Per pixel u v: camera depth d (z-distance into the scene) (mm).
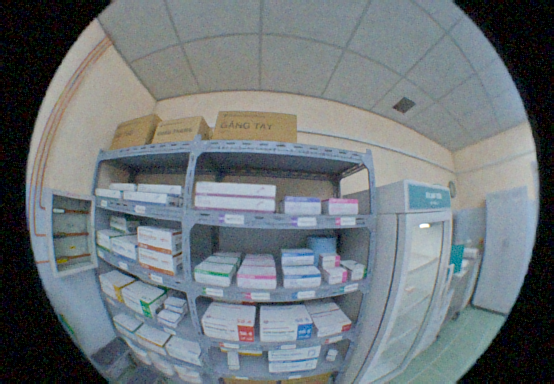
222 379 491
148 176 969
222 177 1029
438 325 508
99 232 452
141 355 325
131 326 403
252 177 1079
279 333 531
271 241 1030
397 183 548
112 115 553
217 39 599
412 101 958
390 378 332
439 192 545
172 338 504
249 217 583
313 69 917
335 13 407
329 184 1142
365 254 737
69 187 267
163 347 404
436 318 514
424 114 1069
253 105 1166
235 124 694
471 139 1000
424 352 446
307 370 490
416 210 503
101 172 561
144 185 655
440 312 524
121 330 336
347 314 759
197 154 587
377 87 963
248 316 597
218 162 912
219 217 567
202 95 1128
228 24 496
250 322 548
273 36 629
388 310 446
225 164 962
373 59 687
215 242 960
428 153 1415
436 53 358
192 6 287
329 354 585
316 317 673
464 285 725
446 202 549
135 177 925
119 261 448
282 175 1080
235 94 1165
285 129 726
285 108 1196
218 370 430
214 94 1142
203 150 592
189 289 498
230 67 883
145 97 869
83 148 354
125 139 590
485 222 841
